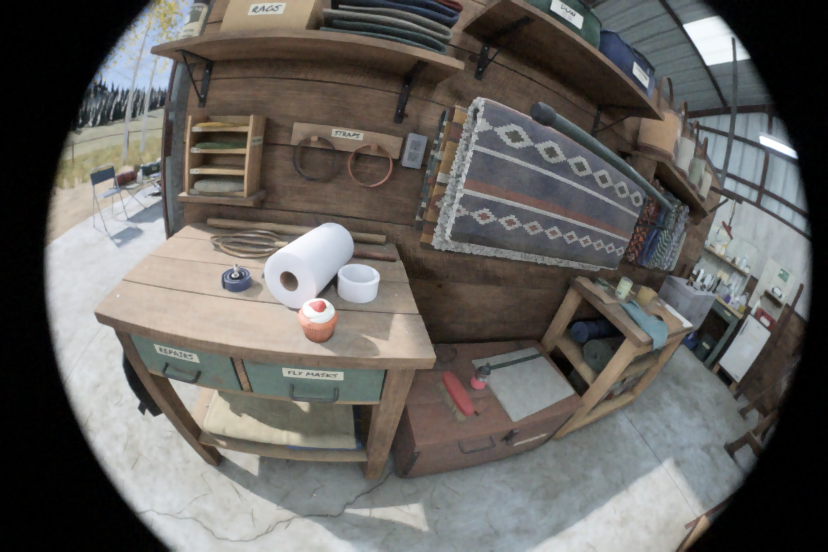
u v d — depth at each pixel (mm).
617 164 433
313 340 444
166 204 1644
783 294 1111
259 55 510
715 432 1082
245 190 636
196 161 580
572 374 1328
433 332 1244
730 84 1359
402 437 867
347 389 531
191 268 503
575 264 835
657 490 771
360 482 839
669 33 1407
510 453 1024
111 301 288
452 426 789
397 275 756
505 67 756
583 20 459
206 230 692
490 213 582
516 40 618
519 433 893
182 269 486
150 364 368
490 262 1129
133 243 1627
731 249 2160
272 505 610
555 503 826
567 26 471
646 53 2022
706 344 2164
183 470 530
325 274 519
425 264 1054
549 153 546
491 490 900
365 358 453
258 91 600
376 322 548
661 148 789
